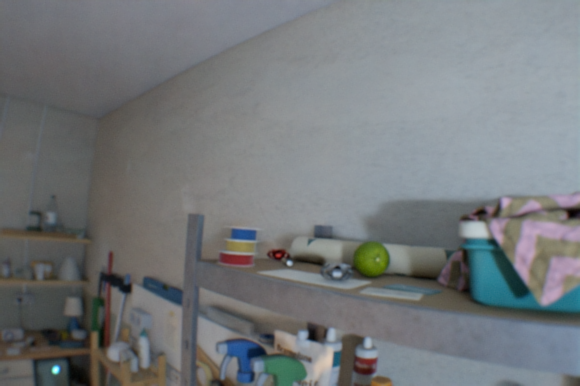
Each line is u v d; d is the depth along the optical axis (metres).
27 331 1.885
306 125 0.992
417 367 0.683
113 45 1.290
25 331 1.876
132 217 1.713
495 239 0.309
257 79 1.170
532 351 0.235
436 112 0.739
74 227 2.237
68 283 1.997
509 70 0.634
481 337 0.266
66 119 2.191
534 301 0.284
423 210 0.734
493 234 0.306
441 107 0.732
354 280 0.474
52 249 2.101
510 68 0.633
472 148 0.676
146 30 1.182
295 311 0.407
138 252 1.619
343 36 0.944
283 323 0.950
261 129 1.118
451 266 0.455
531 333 0.239
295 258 0.702
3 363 1.457
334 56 0.957
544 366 0.226
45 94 1.866
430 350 0.294
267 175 1.071
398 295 0.369
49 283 1.896
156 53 1.376
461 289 0.405
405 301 0.340
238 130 1.198
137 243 1.637
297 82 1.040
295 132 1.017
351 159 0.877
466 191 0.675
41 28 1.105
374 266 0.498
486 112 0.663
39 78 1.607
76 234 2.084
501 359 0.251
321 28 1.005
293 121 1.029
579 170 0.528
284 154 1.035
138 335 1.416
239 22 1.133
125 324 1.660
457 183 0.690
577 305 0.258
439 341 0.291
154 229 1.525
